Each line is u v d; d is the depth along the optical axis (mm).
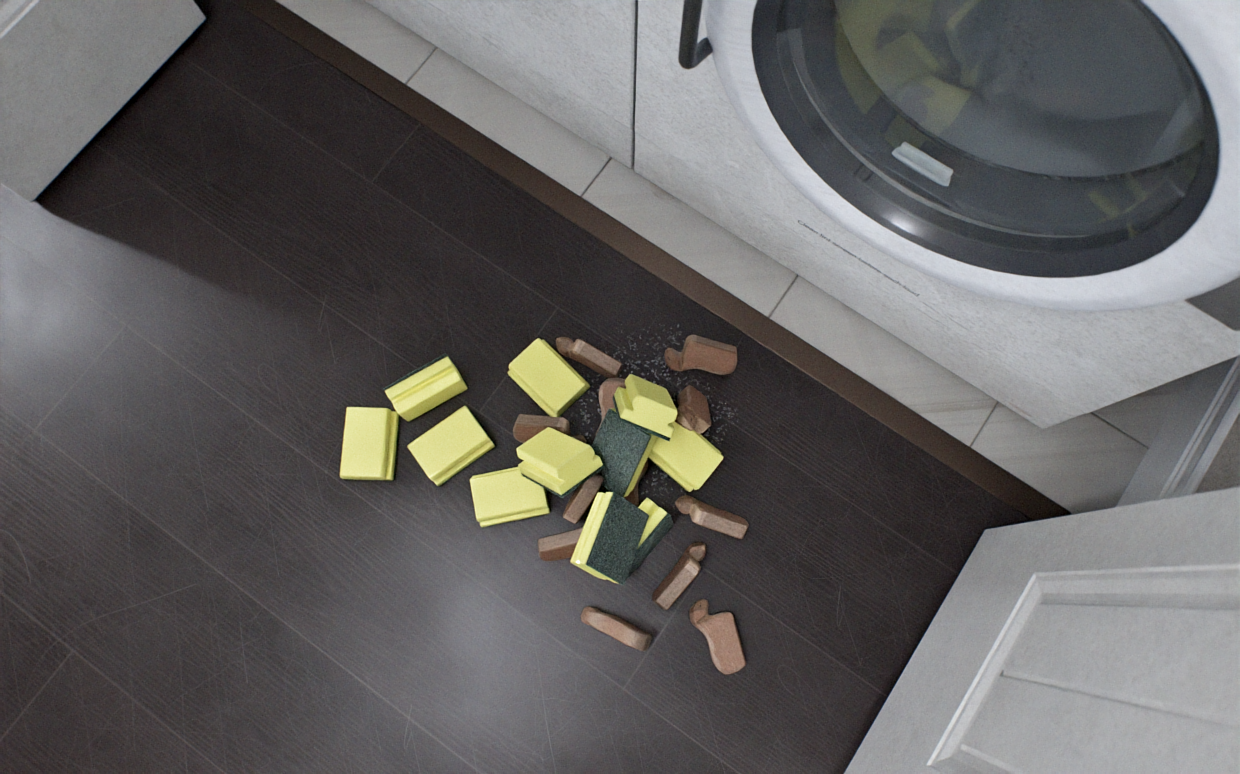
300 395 1201
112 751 1098
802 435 1184
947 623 1053
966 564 1117
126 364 1213
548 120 1294
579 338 1217
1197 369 846
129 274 1243
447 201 1266
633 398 1042
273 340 1219
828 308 1225
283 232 1256
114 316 1229
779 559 1147
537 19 1045
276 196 1269
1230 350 793
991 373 1116
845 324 1219
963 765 816
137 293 1237
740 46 776
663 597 1097
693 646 1122
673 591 1096
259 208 1265
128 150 1287
